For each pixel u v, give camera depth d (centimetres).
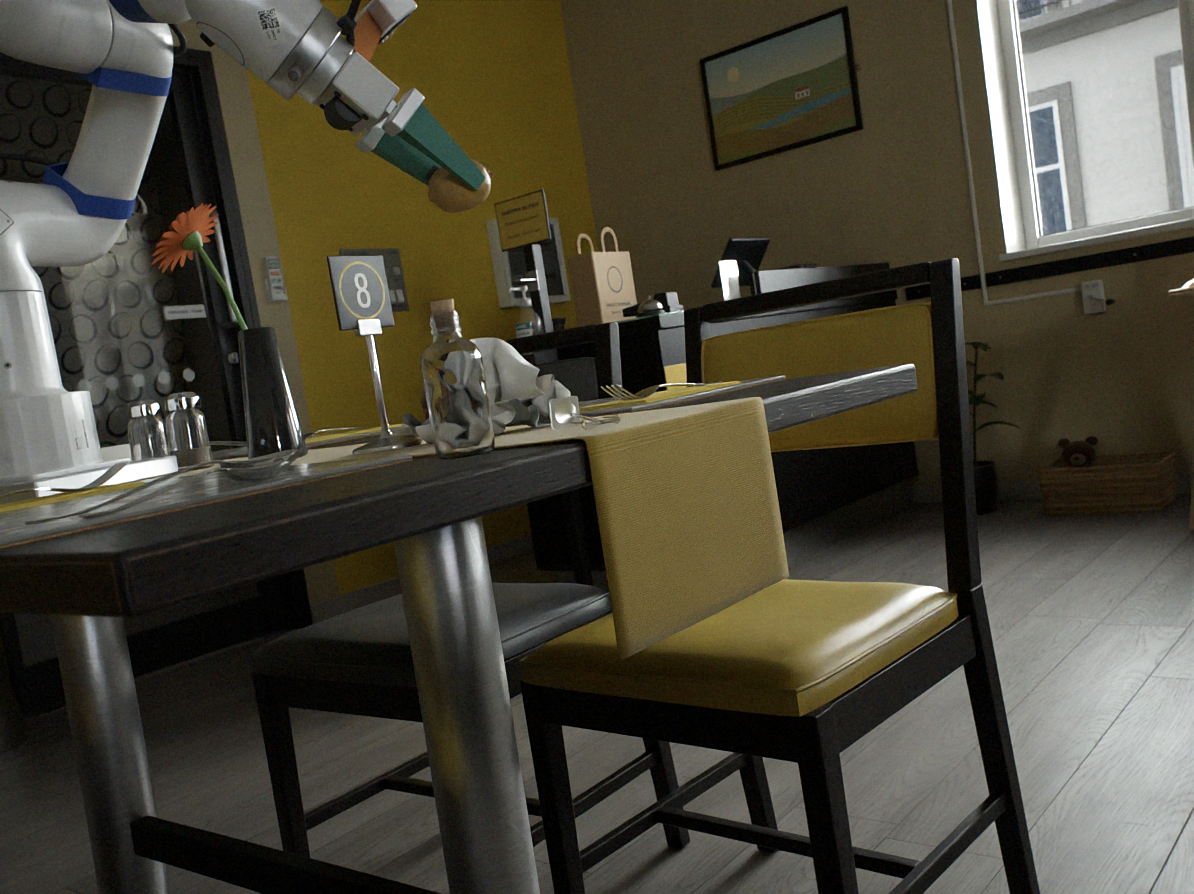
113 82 103.0
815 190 480.5
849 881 112.4
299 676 159.2
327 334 427.3
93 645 132.1
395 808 216.2
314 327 422.9
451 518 58.4
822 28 466.6
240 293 398.9
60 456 102.2
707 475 76.8
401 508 55.8
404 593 91.3
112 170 109.6
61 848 225.4
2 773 285.4
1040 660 244.8
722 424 78.8
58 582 47.9
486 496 60.5
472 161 95.0
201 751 274.9
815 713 111.0
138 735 135.9
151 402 119.2
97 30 98.7
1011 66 444.4
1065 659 243.1
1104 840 162.2
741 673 115.7
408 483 56.7
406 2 88.7
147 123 108.3
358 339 438.6
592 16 541.3
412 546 89.6
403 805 217.1
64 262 110.4
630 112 535.5
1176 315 400.3
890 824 176.7
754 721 116.1
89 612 46.8
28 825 242.7
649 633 70.4
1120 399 416.0
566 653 133.6
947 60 437.4
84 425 105.0
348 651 153.8
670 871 172.1
